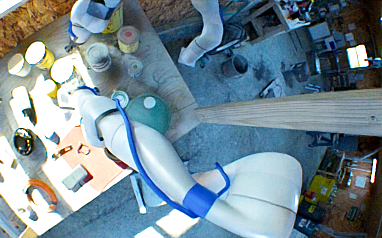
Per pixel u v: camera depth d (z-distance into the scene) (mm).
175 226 1880
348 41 3161
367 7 1406
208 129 2051
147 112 711
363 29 2385
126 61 666
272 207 107
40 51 366
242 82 2309
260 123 434
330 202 3261
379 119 127
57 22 452
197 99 1956
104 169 637
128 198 1582
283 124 354
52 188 493
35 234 379
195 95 1941
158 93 754
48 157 493
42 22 385
